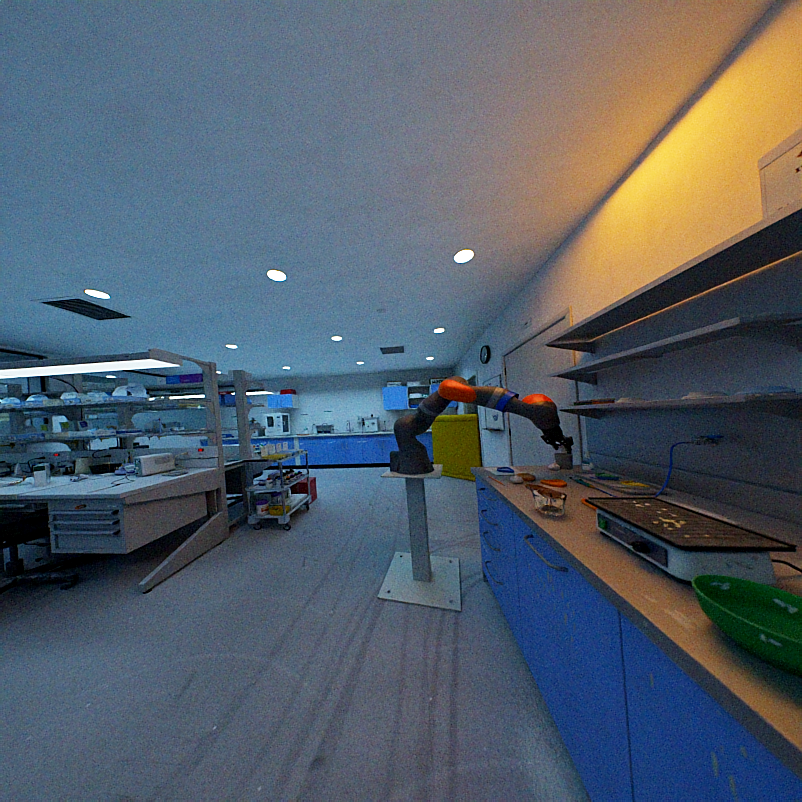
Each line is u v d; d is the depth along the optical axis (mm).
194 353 3204
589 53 650
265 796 621
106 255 1327
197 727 769
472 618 1132
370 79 682
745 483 686
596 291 1176
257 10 560
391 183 989
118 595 1393
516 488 959
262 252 1357
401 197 1054
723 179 694
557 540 564
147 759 700
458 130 814
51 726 788
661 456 923
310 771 662
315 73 666
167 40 598
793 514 596
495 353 2566
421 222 1195
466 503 2586
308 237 1261
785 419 611
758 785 258
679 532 432
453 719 761
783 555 474
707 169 728
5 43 591
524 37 618
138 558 1779
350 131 803
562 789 611
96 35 585
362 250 1376
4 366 1620
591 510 722
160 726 775
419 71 670
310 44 614
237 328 2425
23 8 544
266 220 1143
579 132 835
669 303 828
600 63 670
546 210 1155
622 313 899
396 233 1259
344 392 5268
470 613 1161
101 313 1984
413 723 755
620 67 680
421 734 728
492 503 1097
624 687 428
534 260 1536
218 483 1965
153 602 1326
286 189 995
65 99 696
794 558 464
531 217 1193
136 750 720
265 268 1499
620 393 1086
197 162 878
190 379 2474
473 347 3379
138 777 664
